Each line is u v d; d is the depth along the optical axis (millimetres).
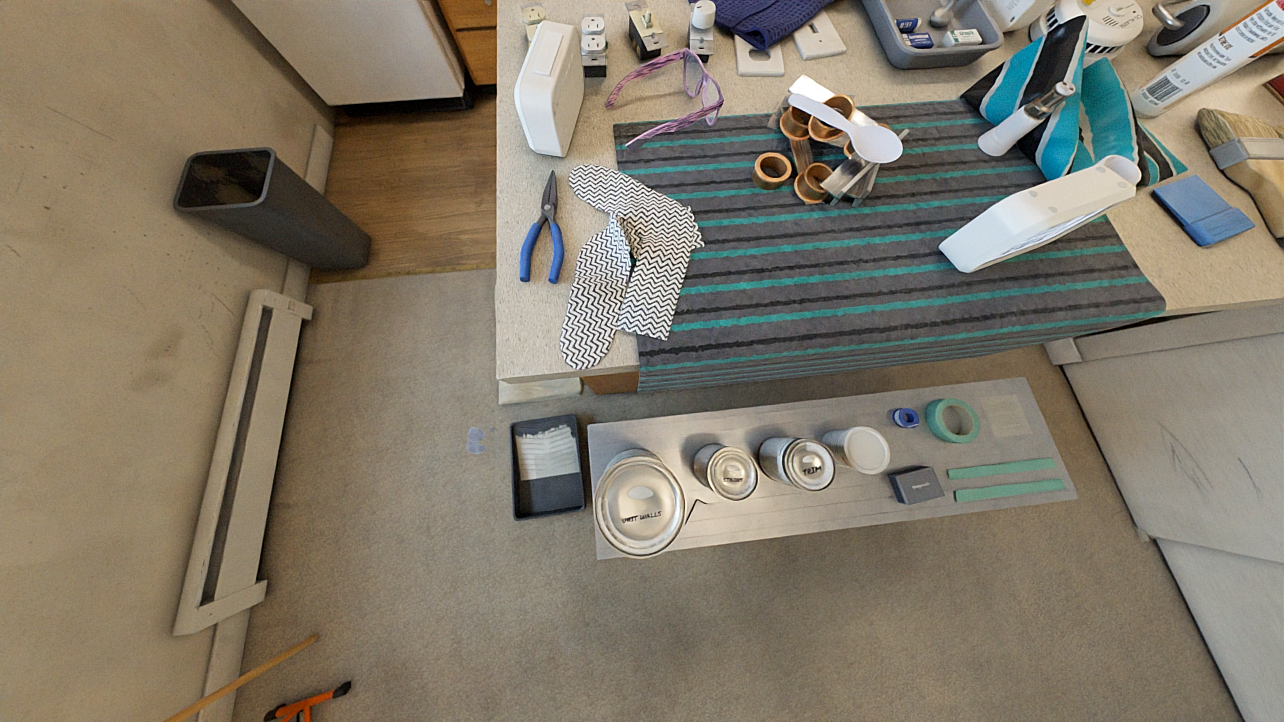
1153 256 343
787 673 987
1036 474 675
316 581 1040
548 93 298
